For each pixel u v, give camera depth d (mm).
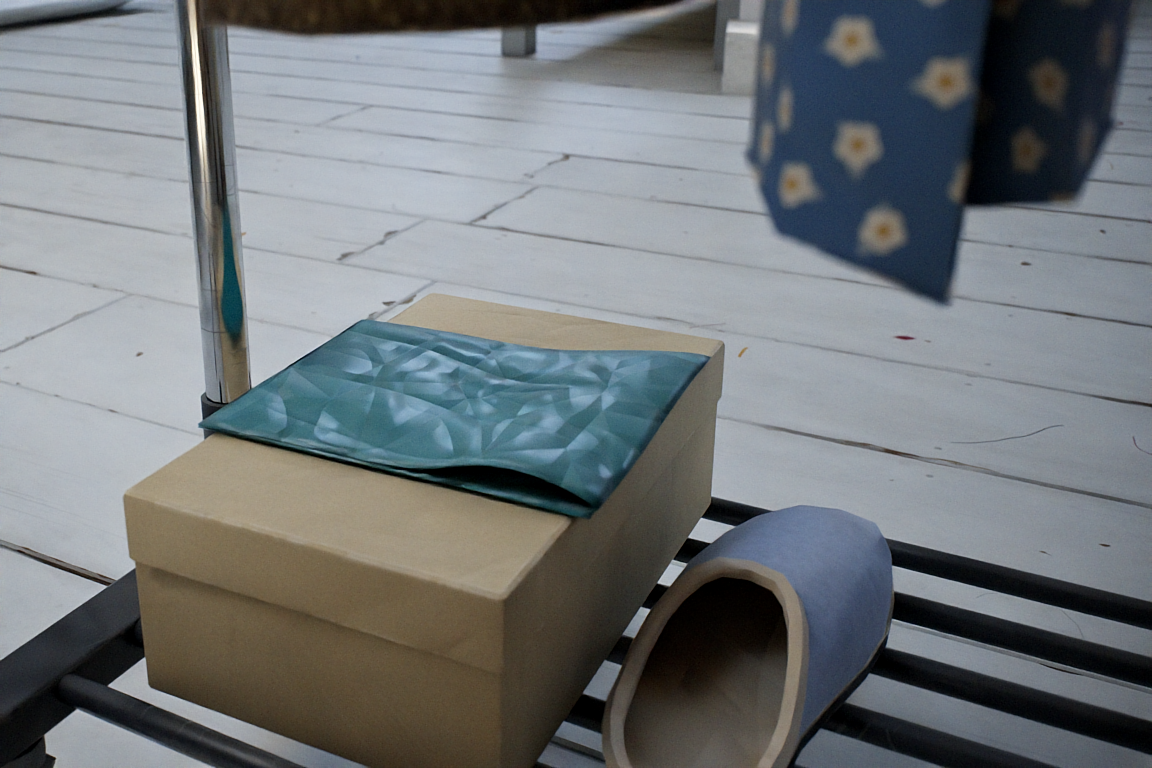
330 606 509
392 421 598
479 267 1494
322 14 278
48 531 952
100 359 1258
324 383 640
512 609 474
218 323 670
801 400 1137
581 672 565
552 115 2248
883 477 1002
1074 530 923
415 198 1773
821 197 250
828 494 979
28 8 3325
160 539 545
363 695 519
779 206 257
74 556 919
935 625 630
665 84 2485
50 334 1323
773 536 597
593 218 1667
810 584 563
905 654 596
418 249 1561
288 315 1361
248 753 543
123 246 1597
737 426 1091
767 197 266
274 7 283
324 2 277
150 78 2660
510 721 496
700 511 708
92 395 1179
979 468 1013
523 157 1973
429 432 585
